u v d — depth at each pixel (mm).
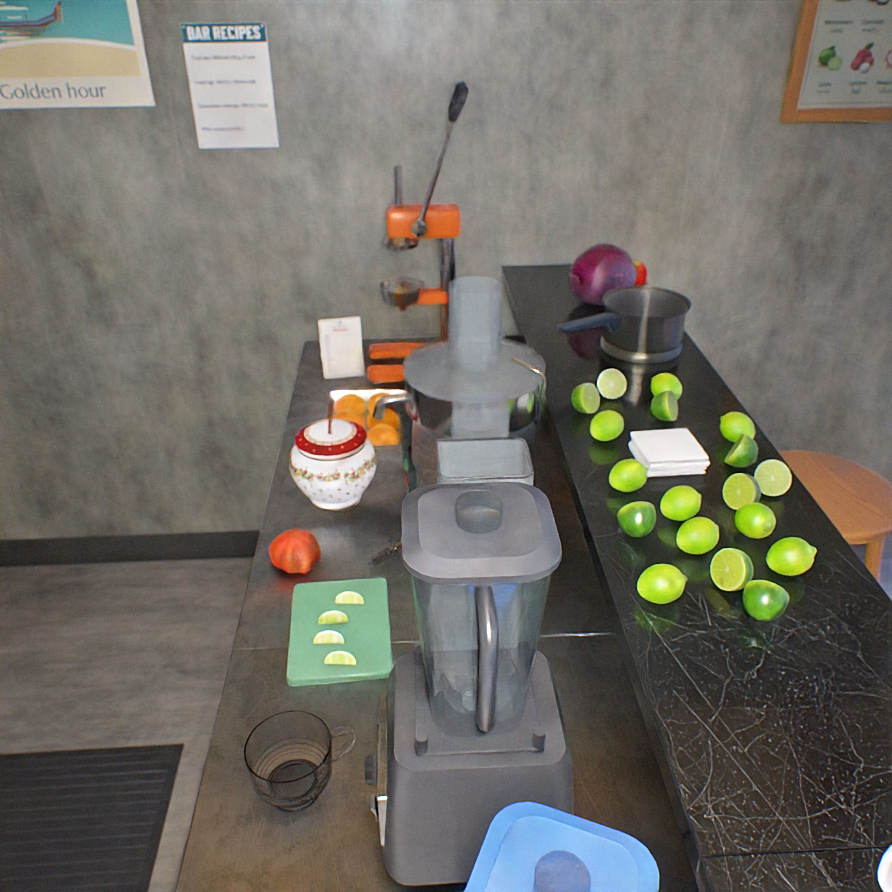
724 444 1423
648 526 1173
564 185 2269
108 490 2720
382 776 931
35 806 2051
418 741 868
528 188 2269
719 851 781
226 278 2361
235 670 1249
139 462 2670
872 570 1899
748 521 1170
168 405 2566
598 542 1191
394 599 1383
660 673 974
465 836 910
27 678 2421
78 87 2068
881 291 2482
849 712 922
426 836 907
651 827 1019
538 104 2155
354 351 2103
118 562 2880
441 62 2091
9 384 2502
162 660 2478
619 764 1099
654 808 1042
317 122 2152
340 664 1239
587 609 1358
